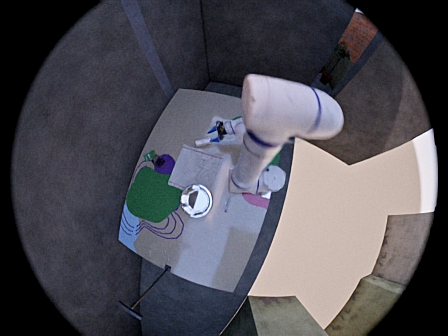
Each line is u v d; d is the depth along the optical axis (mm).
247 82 185
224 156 1060
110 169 783
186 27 693
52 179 226
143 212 973
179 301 1349
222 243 930
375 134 750
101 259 656
